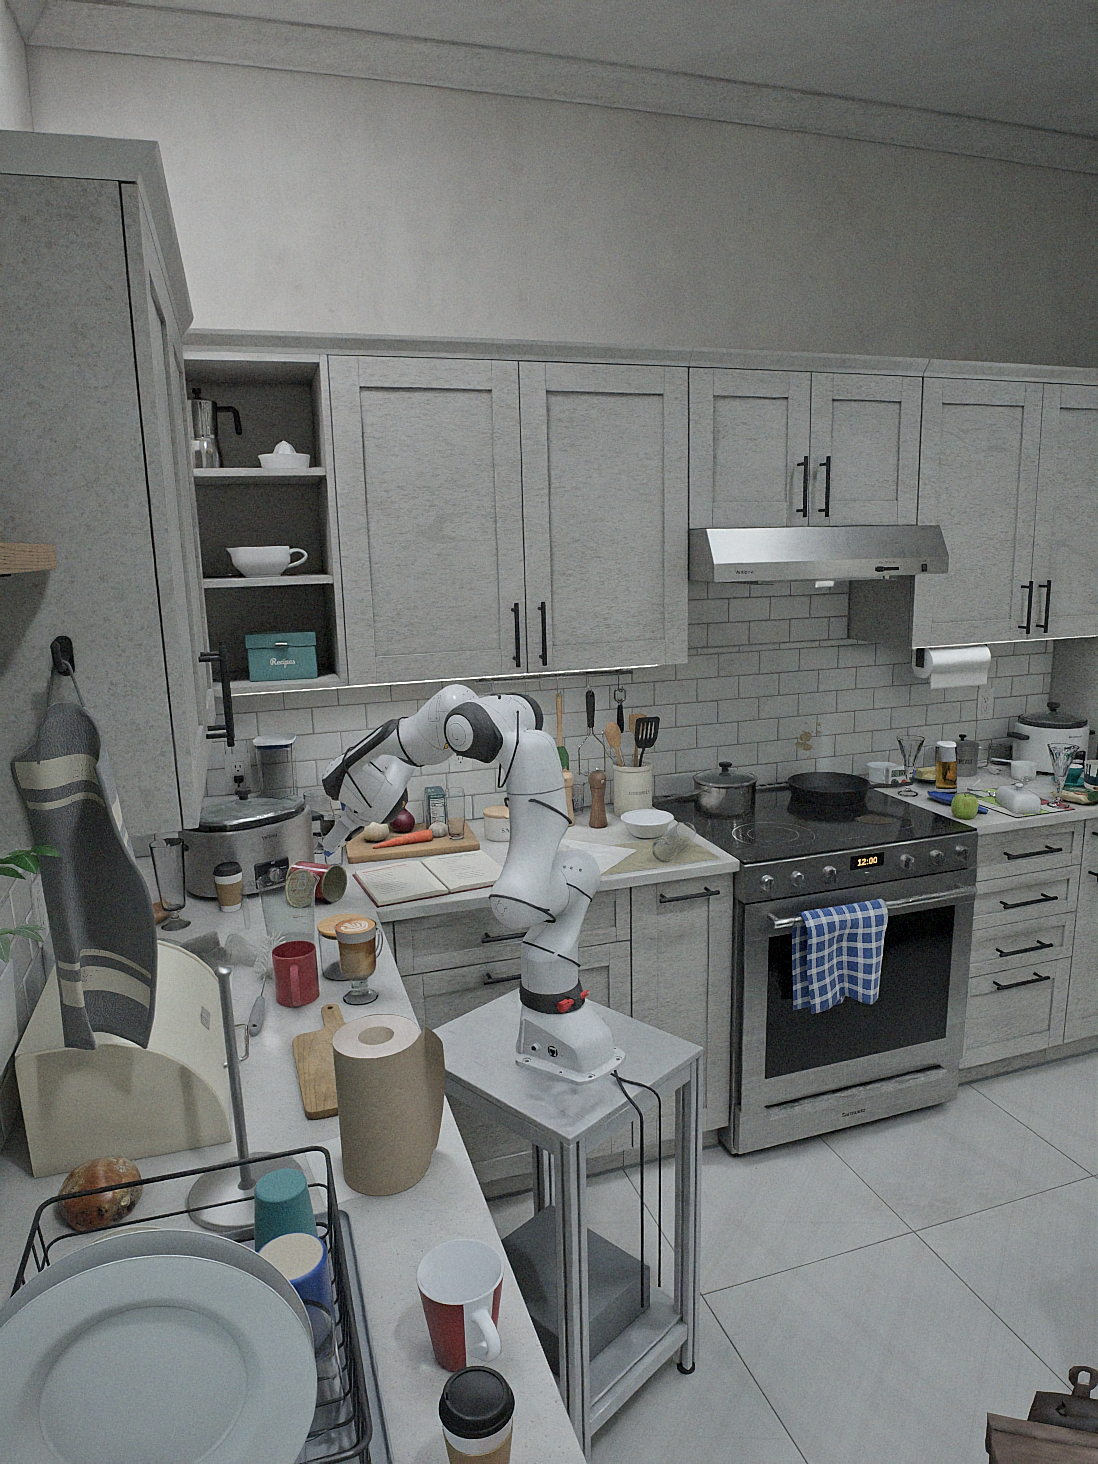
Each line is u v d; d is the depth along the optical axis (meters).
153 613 1.123
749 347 2.886
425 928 2.252
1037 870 2.829
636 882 2.372
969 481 2.840
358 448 2.272
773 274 2.867
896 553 2.630
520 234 2.615
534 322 2.672
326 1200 1.206
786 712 3.154
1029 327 3.188
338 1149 1.310
